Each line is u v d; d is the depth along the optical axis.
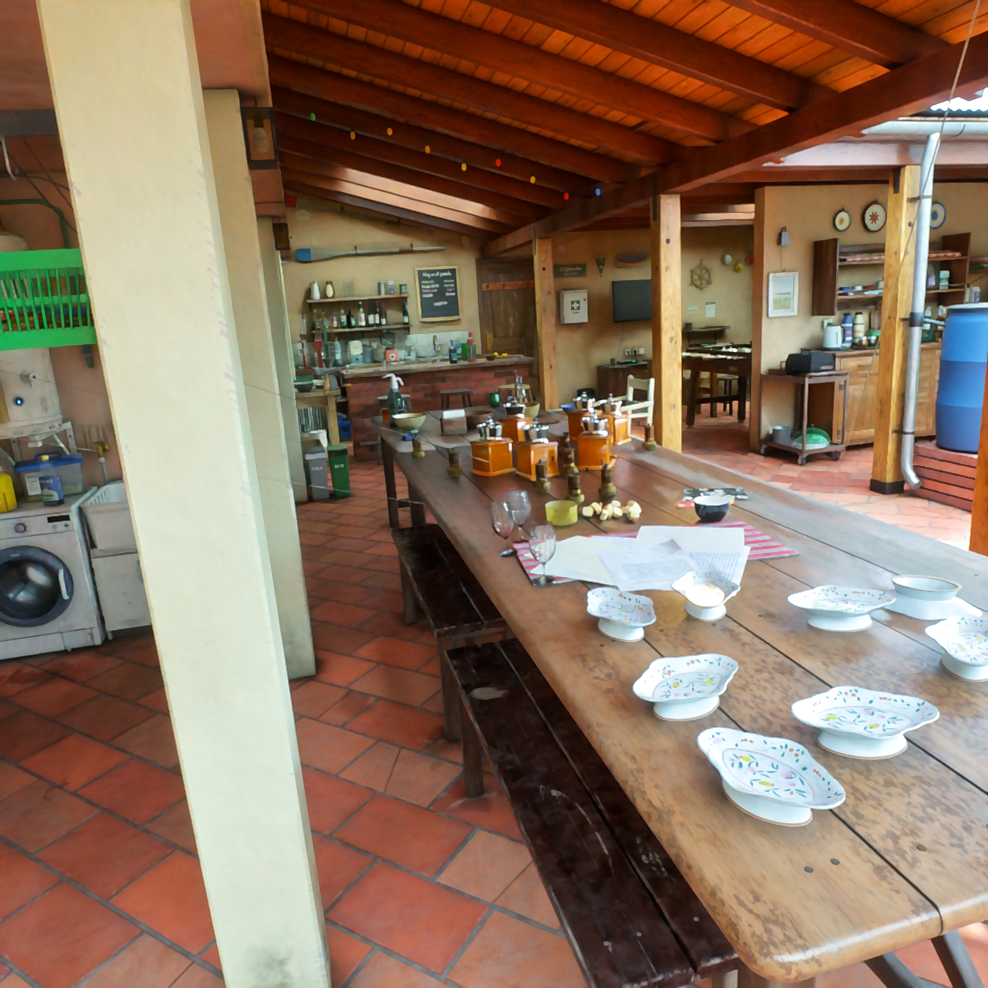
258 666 1.277
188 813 2.205
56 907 1.862
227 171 2.522
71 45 1.008
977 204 6.639
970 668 1.174
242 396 1.284
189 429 1.162
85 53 1.014
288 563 2.884
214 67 2.267
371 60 4.092
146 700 2.907
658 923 1.162
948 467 4.688
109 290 1.089
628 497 2.424
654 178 4.750
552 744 1.665
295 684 2.960
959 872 0.792
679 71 3.299
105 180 1.056
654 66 3.618
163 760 2.488
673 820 0.906
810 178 5.854
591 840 1.356
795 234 6.247
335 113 5.274
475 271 9.376
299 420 7.323
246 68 2.298
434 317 9.361
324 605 3.770
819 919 0.746
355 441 7.484
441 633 2.326
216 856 1.338
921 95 2.707
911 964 1.546
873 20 2.745
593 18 3.107
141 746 2.581
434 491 2.688
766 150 3.626
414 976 1.605
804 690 1.181
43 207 3.523
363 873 1.924
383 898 1.831
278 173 3.933
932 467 4.813
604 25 3.124
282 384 5.712
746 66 3.320
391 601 3.764
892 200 4.682
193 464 1.175
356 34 3.974
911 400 4.808
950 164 4.619
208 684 1.262
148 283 1.100
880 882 0.787
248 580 1.239
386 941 1.702
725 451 6.843
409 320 9.307
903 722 1.017
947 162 4.605
